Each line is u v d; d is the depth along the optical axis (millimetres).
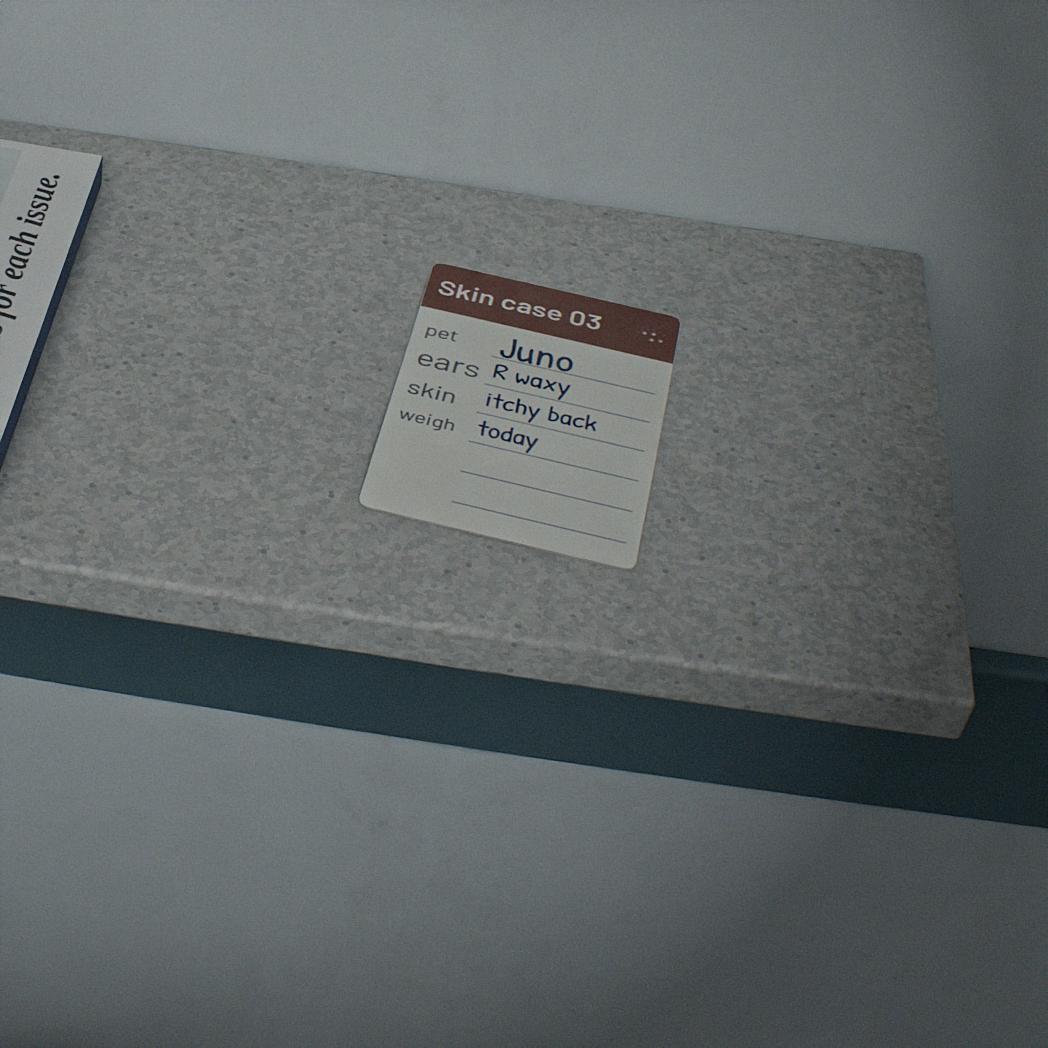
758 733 1201
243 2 991
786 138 987
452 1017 1442
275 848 1358
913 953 1330
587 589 851
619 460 900
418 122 1015
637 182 1016
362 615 838
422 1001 1435
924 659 831
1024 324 1027
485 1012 1433
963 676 826
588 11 965
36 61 1029
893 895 1298
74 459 890
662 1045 1427
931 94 960
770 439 915
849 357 954
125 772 1335
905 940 1323
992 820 1218
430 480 888
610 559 861
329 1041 1481
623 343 952
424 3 976
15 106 1047
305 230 999
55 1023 1519
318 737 1287
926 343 963
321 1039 1481
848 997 1367
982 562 1123
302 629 847
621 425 915
